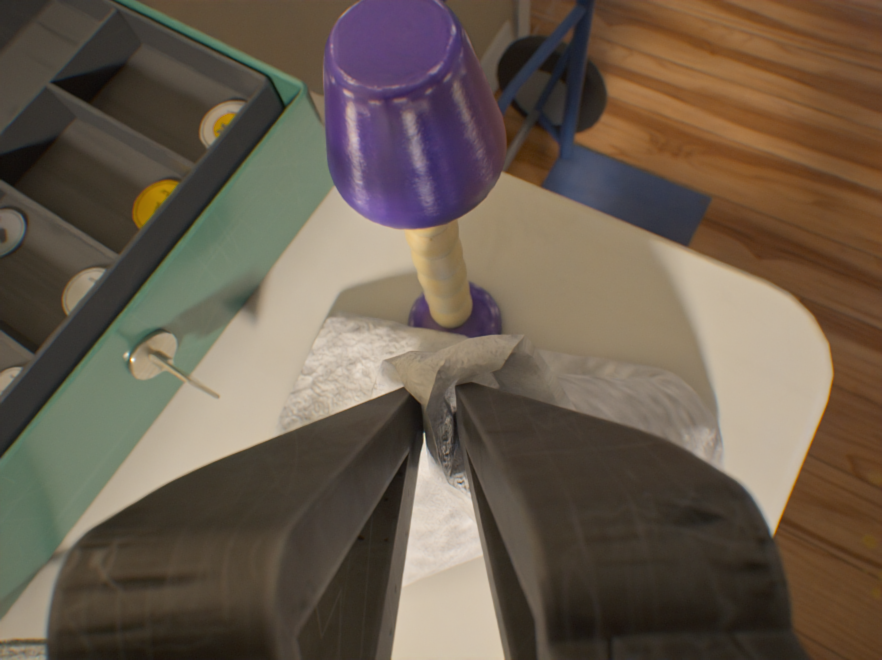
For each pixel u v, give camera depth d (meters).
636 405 0.200
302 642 0.087
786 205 1.077
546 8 1.284
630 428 0.076
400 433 0.106
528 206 0.301
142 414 0.274
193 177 0.259
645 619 0.051
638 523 0.053
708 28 1.219
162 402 0.282
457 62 0.129
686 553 0.051
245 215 0.267
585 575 0.051
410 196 0.147
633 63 1.213
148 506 0.063
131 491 0.277
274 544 0.055
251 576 0.053
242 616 0.052
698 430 0.222
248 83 0.281
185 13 0.545
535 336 0.279
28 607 0.266
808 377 0.259
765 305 0.271
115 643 0.053
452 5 0.957
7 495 0.231
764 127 1.133
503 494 0.066
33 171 0.295
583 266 0.287
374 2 0.134
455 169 0.144
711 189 1.104
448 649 0.241
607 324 0.277
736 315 0.271
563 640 0.051
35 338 0.265
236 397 0.286
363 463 0.081
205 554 0.054
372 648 0.085
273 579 0.053
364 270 0.300
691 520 0.052
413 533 0.191
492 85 1.207
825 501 0.916
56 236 0.282
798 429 0.253
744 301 0.273
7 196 0.292
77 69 0.293
